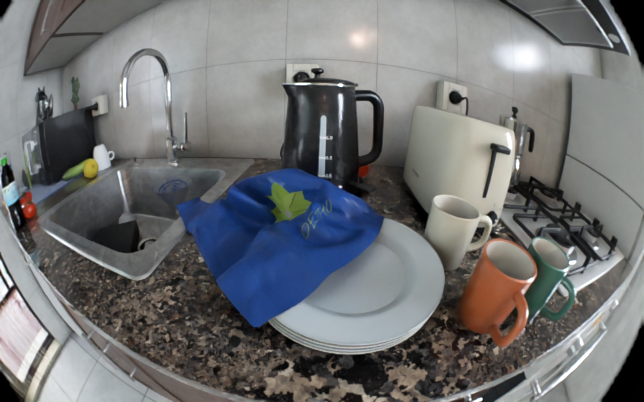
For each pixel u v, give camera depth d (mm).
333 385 144
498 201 310
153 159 702
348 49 551
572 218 334
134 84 624
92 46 537
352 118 401
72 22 261
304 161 409
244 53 576
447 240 248
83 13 263
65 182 511
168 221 668
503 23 409
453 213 295
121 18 461
